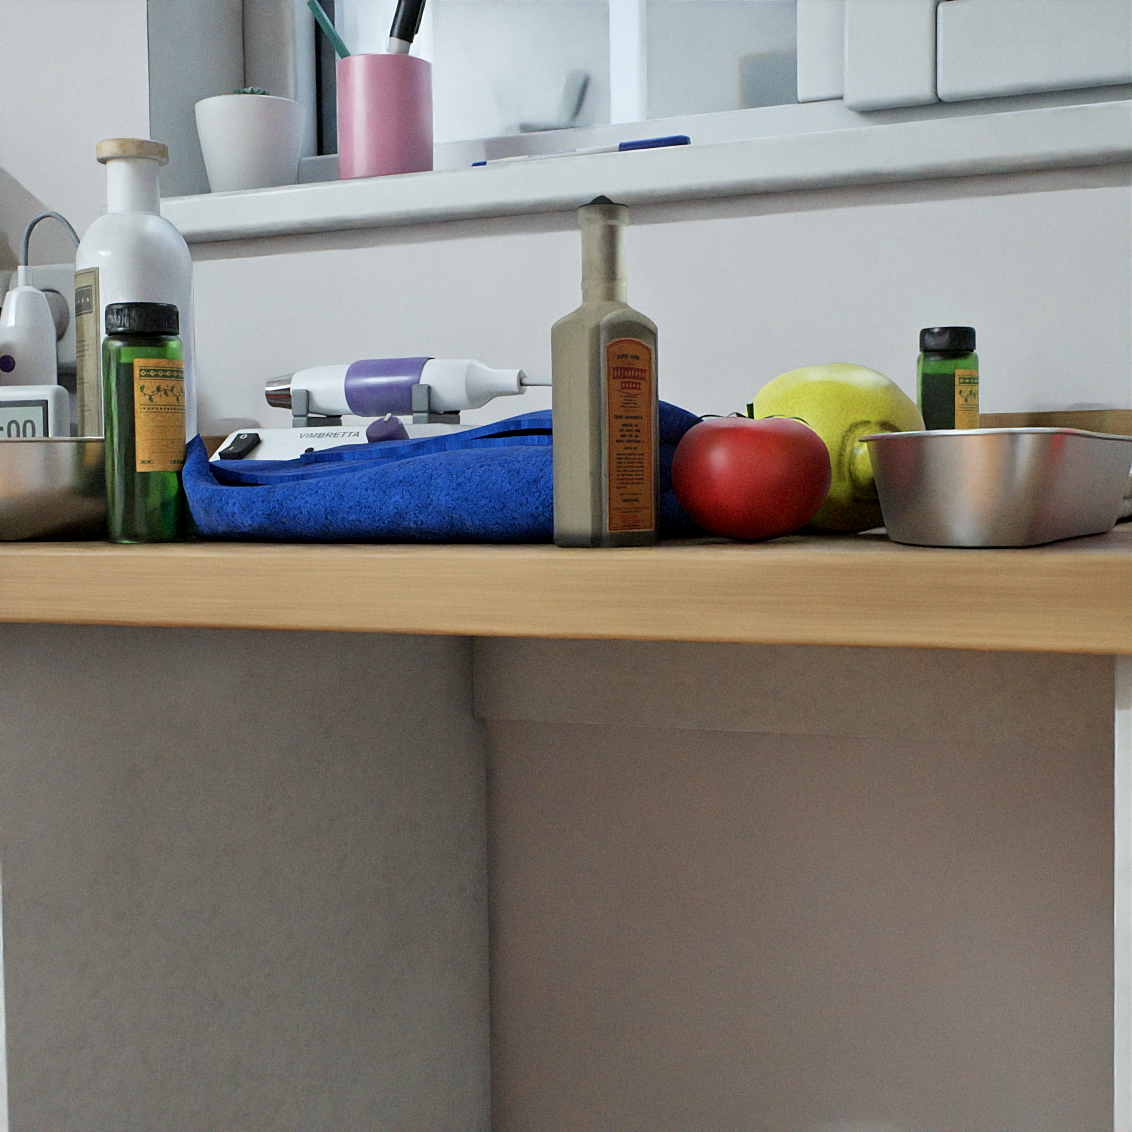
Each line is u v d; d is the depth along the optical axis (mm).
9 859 732
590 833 1128
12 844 733
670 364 1088
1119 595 501
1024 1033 1014
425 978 1063
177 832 837
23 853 739
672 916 1106
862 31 1120
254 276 1217
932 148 983
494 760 1155
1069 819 997
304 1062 940
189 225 1203
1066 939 1001
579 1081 1140
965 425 919
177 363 711
